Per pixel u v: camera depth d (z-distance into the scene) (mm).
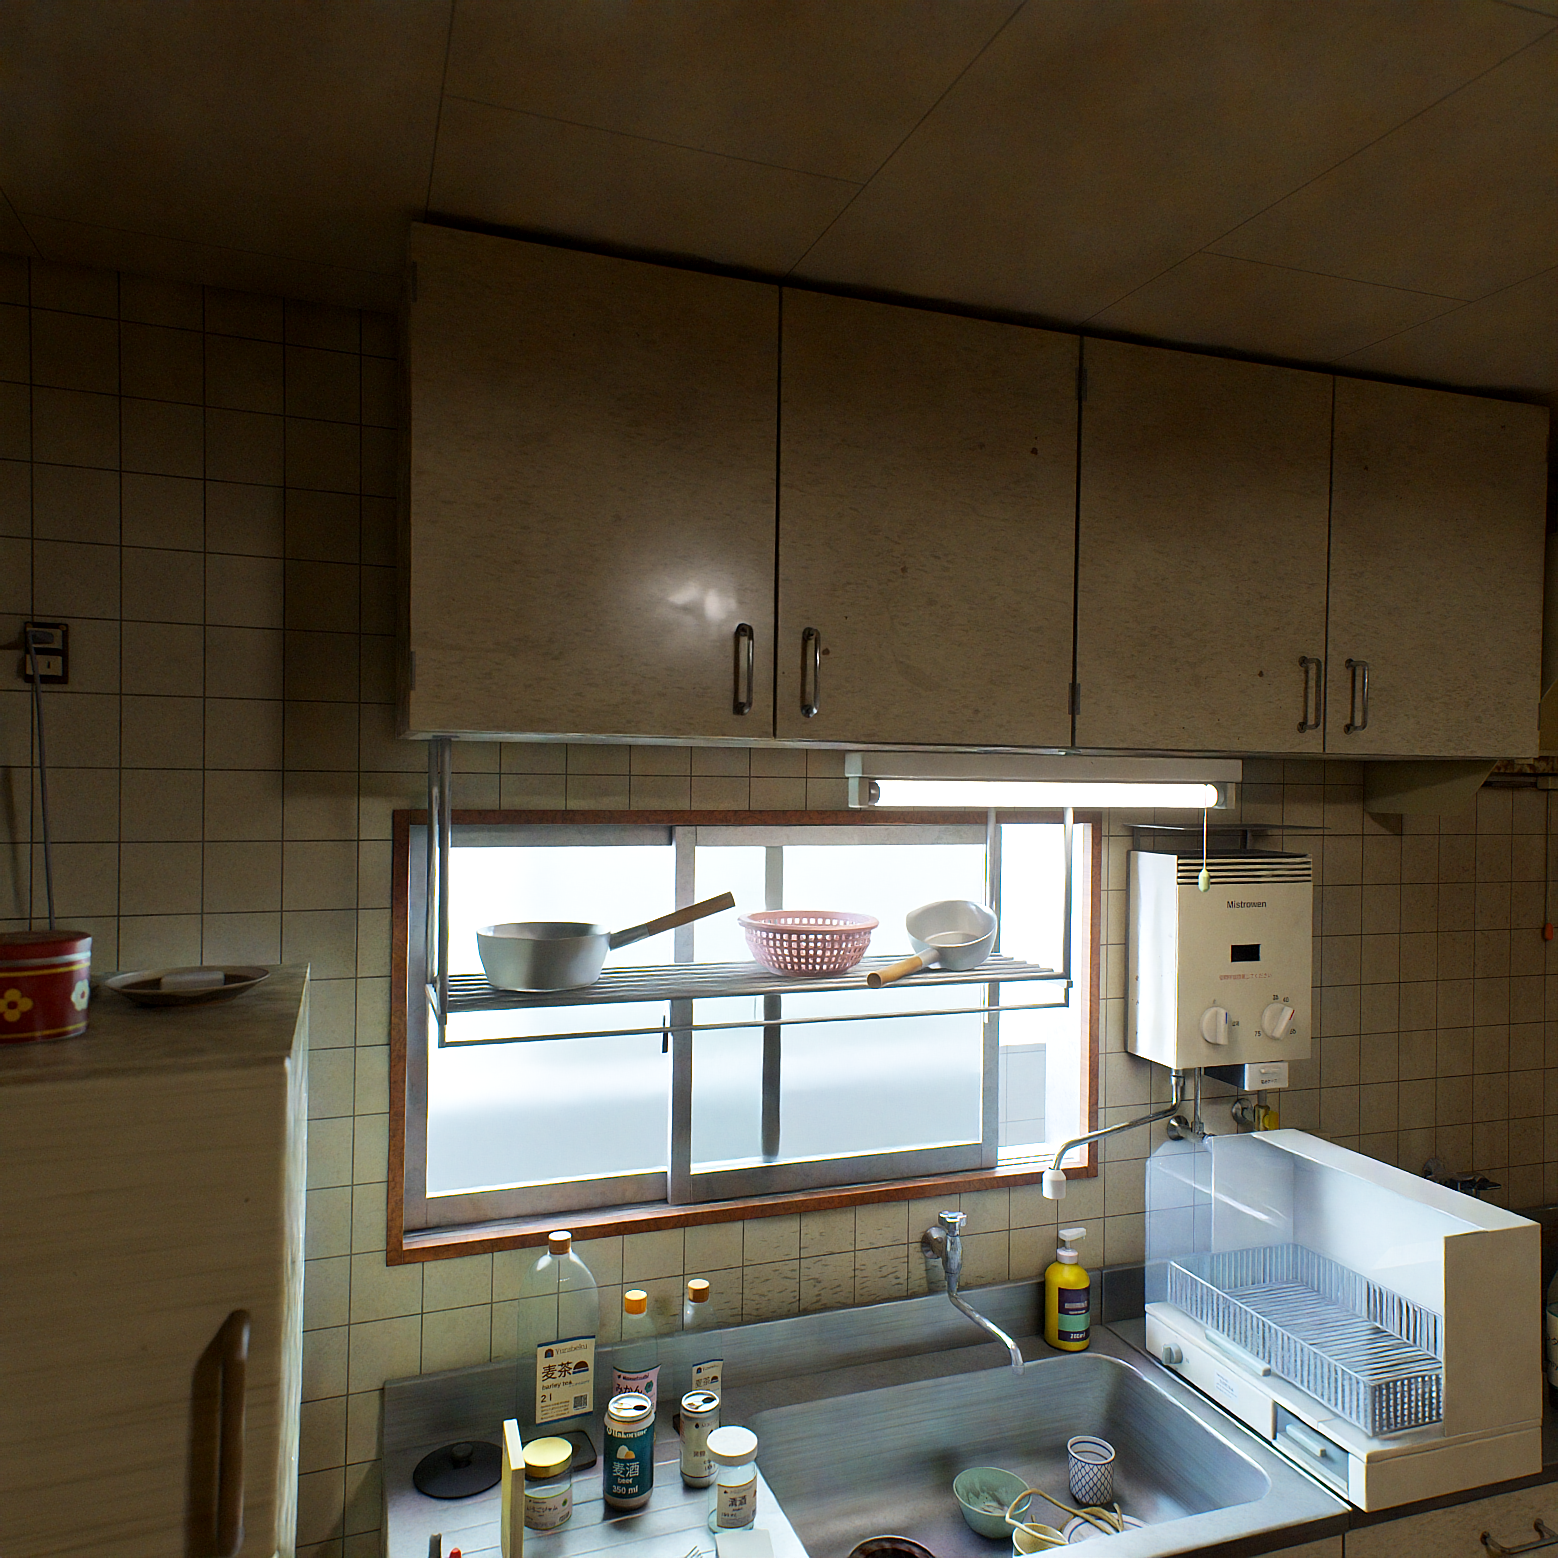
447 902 1465
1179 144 1227
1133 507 1717
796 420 1533
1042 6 1014
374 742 1700
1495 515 1961
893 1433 1878
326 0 1024
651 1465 1583
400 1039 1711
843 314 1554
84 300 1570
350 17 1045
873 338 1569
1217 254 1477
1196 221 1392
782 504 1528
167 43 1091
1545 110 1173
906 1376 1921
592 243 1464
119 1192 996
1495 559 1963
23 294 1547
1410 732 1906
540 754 1783
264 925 1654
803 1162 1970
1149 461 1725
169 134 1243
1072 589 1683
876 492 1574
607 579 1450
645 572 1466
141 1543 1007
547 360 1421
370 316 1691
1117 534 1708
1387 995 2375
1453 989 2435
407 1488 1616
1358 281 1557
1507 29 1050
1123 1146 2161
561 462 1428
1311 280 1553
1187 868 2028
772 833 1942
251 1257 1031
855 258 1493
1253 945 2240
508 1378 1758
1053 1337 2024
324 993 1682
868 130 1203
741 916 1761
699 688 1493
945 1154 2063
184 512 1613
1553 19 1038
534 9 1027
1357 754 1894
